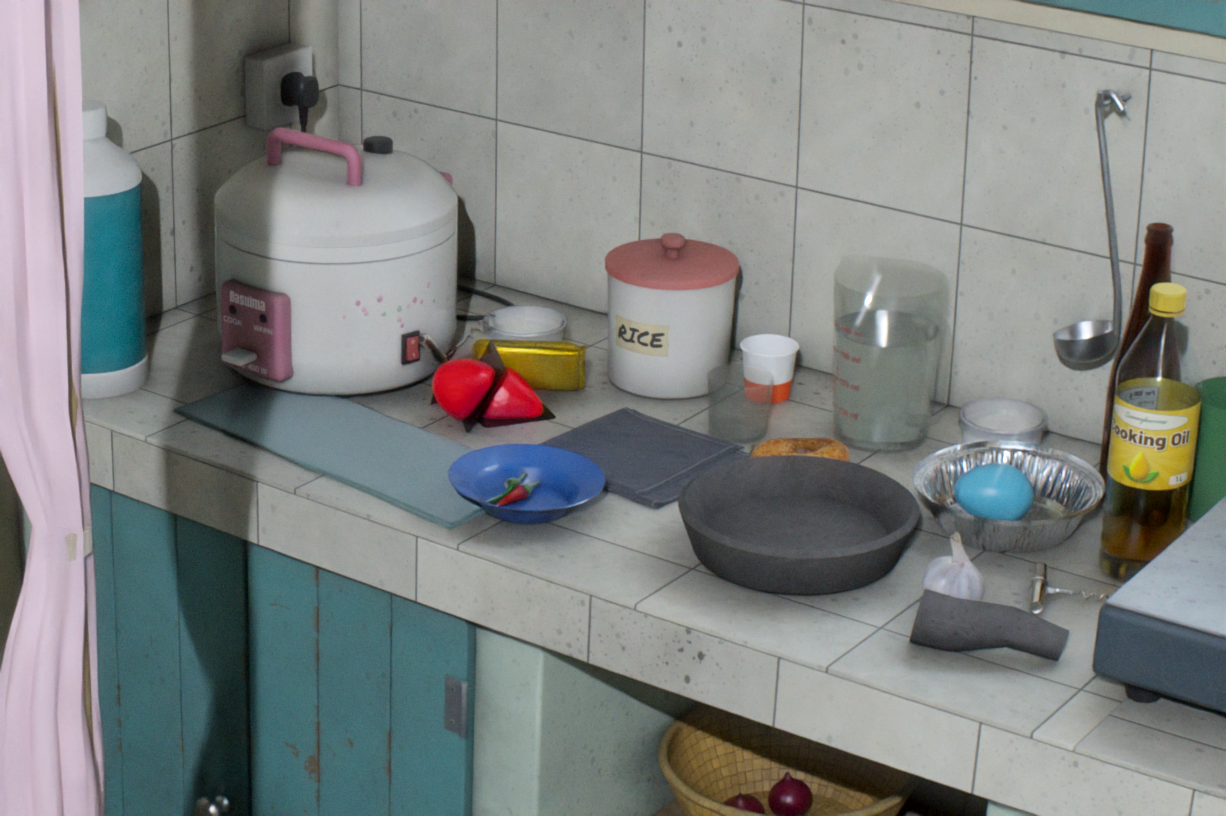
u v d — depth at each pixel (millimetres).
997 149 2675
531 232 3122
